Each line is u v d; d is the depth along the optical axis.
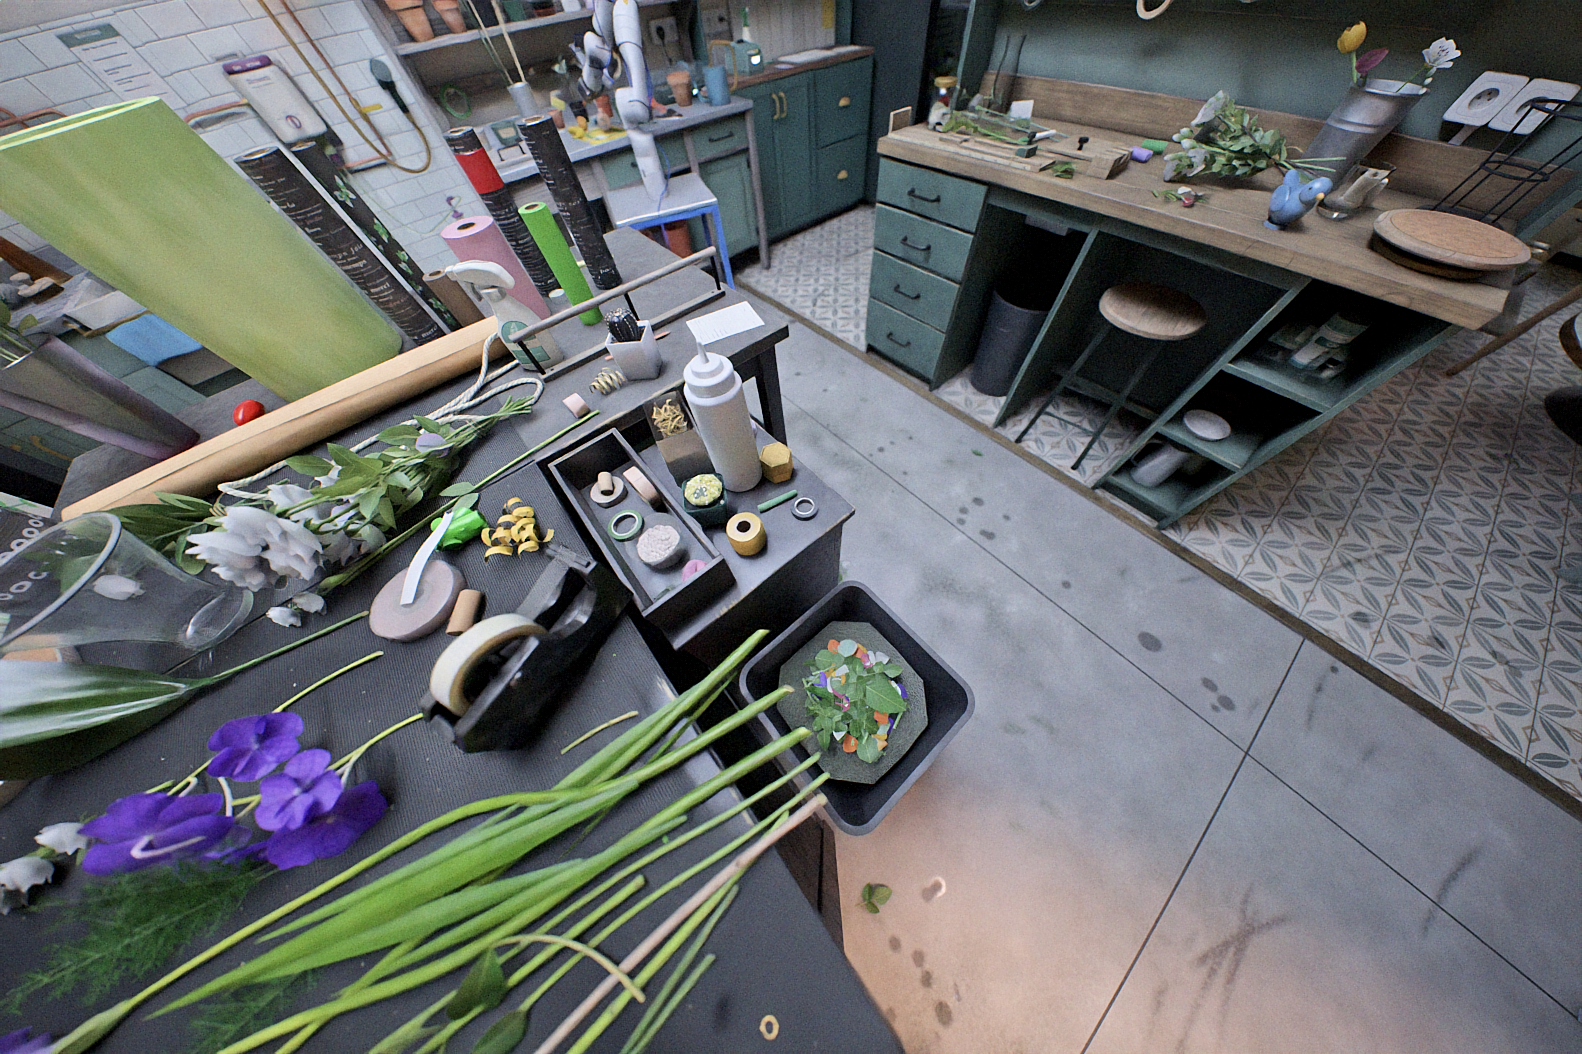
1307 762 1.039
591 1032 0.286
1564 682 1.085
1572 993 0.771
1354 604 1.253
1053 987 0.855
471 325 0.738
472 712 0.337
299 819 0.324
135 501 0.571
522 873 0.346
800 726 0.704
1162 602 1.302
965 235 1.332
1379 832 0.949
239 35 1.281
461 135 0.668
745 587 0.583
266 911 0.340
